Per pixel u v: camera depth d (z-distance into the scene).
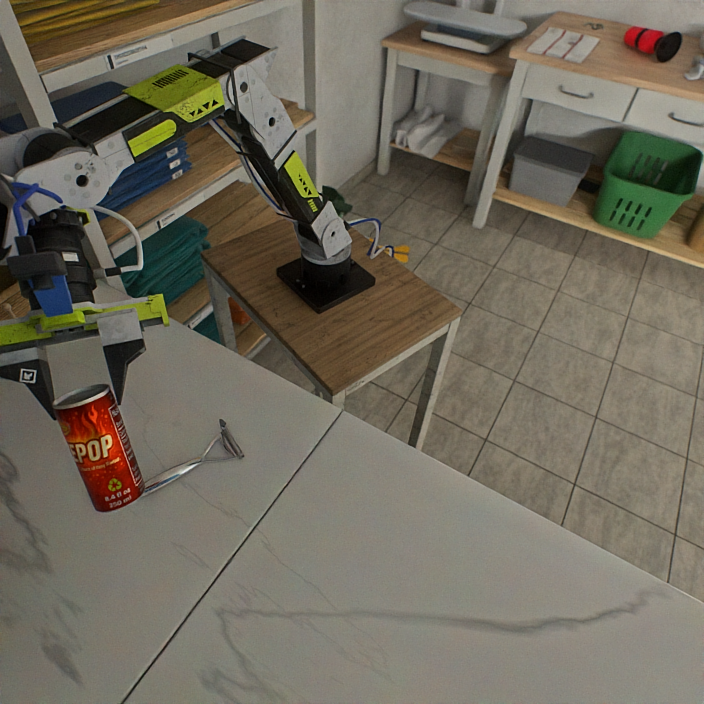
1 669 0.537
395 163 3.151
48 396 0.467
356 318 0.899
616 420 1.891
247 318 1.933
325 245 0.840
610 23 2.372
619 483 1.714
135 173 1.156
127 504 0.497
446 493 0.696
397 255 2.478
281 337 0.861
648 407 1.939
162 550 0.628
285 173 0.672
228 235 1.719
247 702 0.527
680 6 2.247
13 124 1.072
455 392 1.947
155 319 0.511
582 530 1.596
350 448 0.738
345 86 2.421
